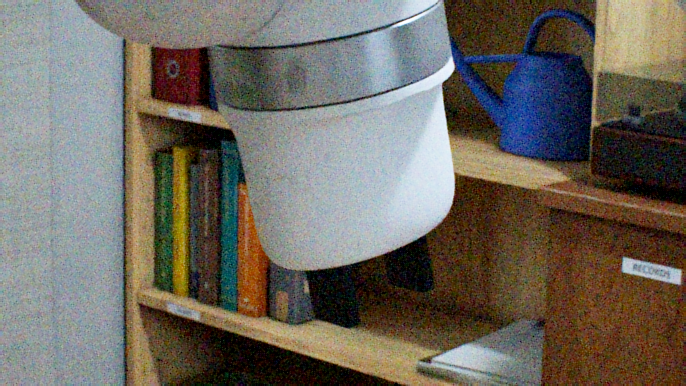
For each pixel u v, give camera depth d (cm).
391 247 57.6
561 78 222.5
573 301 196.6
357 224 56.5
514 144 226.8
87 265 265.3
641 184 194.2
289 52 54.0
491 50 251.8
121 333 272.5
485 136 239.6
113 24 51.8
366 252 57.1
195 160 264.0
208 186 259.0
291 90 54.4
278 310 255.4
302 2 53.2
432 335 250.5
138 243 268.4
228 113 56.5
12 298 253.3
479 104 254.7
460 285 261.8
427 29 55.4
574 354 197.5
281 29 53.8
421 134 57.4
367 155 56.1
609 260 192.5
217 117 251.9
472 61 234.0
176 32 50.9
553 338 199.2
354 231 56.6
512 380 224.3
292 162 55.7
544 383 201.0
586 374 196.7
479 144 233.7
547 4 244.0
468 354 233.2
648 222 186.8
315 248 56.6
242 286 257.6
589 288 194.8
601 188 195.9
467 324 256.3
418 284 60.7
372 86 54.4
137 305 270.2
